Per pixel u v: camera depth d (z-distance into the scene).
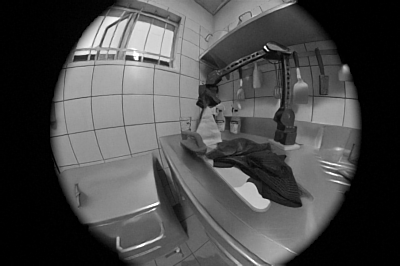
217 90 0.433
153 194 0.160
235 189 0.122
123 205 0.097
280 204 0.069
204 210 0.085
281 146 0.272
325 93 0.134
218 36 0.365
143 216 0.108
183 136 0.324
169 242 0.165
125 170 0.224
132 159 0.311
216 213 0.083
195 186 0.138
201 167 0.202
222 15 0.443
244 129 0.595
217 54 0.488
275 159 0.148
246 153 0.225
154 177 0.228
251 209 0.080
